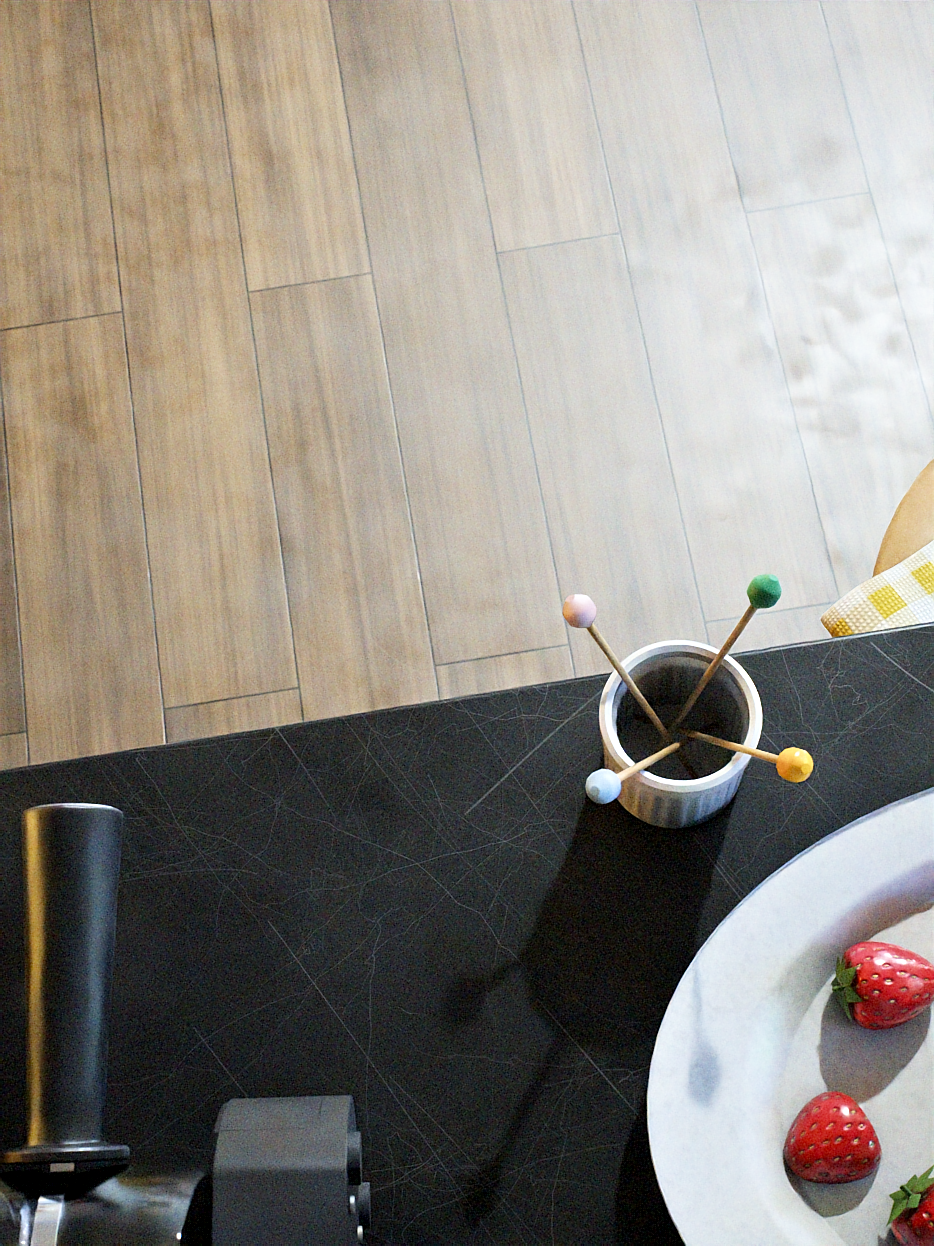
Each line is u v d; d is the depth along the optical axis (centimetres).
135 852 82.6
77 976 68.6
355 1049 79.1
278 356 197.2
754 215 200.5
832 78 206.3
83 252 203.0
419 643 184.8
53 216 204.8
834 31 208.4
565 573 186.7
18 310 200.8
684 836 81.7
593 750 83.3
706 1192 74.1
